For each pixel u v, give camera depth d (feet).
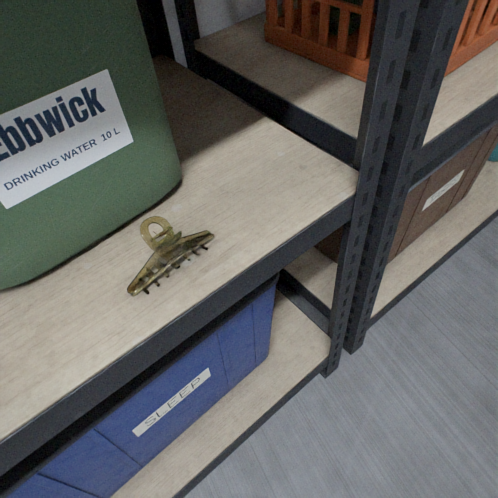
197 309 1.269
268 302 2.036
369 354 2.912
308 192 1.539
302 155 1.686
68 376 1.132
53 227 1.261
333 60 2.075
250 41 2.399
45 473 1.555
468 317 3.045
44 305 1.292
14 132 1.041
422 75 1.342
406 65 1.368
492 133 2.717
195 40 2.461
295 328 2.719
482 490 2.365
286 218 1.459
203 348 1.838
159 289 1.298
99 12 1.044
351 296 2.159
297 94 1.992
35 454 1.497
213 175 1.647
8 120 1.018
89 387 1.142
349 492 2.390
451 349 2.895
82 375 1.131
